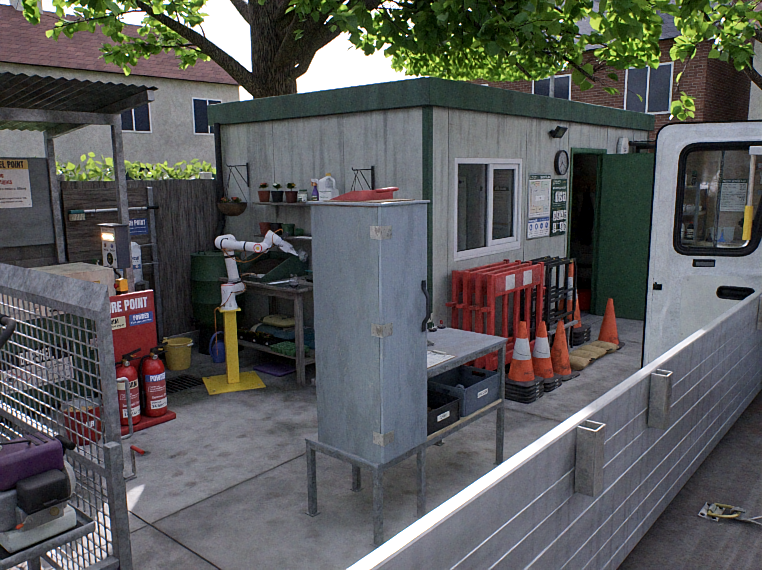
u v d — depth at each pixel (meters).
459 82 5.350
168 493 3.784
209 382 5.753
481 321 5.444
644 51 5.640
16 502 1.579
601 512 1.260
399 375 3.140
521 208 6.483
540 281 5.960
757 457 1.888
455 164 5.521
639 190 7.688
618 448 1.296
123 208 4.938
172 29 7.997
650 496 1.499
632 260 7.856
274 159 6.427
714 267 3.409
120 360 4.750
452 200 5.541
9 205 5.452
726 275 3.386
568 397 5.287
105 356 1.850
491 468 4.045
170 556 3.159
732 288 3.380
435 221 5.385
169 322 6.823
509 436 4.528
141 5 7.718
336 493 3.757
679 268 3.462
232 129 6.789
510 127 6.150
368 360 3.089
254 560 3.117
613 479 1.293
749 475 1.779
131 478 1.886
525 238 6.599
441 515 0.825
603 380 5.700
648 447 1.448
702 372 1.747
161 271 6.695
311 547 3.218
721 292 3.430
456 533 0.844
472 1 5.343
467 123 5.592
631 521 1.410
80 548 3.237
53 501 1.564
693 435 1.745
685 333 3.491
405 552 0.760
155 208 6.411
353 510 3.565
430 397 3.804
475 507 0.875
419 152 5.267
